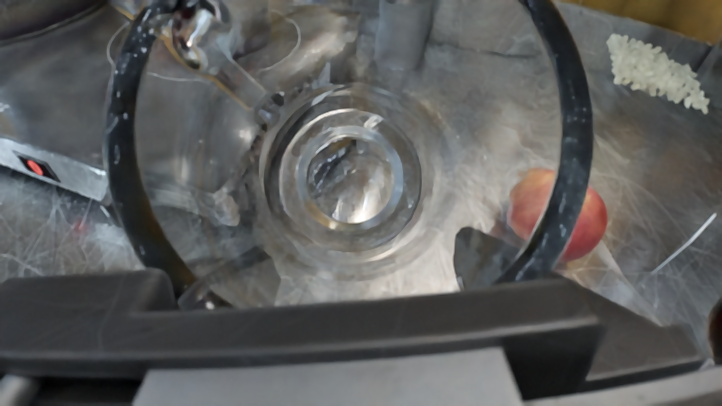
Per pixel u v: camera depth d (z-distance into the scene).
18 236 0.306
